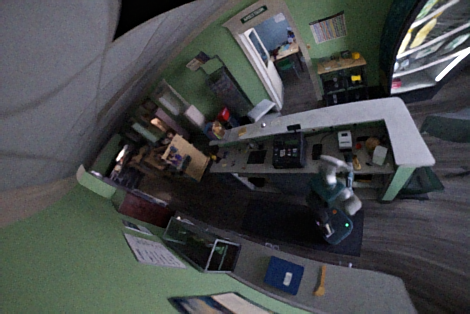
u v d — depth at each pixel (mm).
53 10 255
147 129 7739
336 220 1591
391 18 1299
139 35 717
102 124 2086
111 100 1543
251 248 1431
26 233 465
